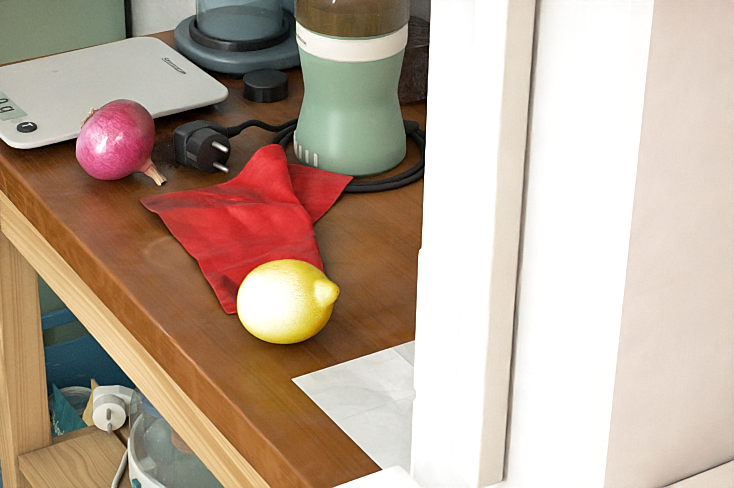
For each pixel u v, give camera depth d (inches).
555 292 24.37
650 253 23.26
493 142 23.78
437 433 28.33
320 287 49.68
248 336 51.30
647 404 24.59
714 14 21.96
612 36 21.86
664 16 21.52
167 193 58.82
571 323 24.21
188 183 59.67
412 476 31.55
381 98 59.39
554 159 23.60
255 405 48.22
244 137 62.87
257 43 67.44
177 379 51.38
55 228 57.72
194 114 64.47
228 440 49.10
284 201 58.18
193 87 64.84
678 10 21.60
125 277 54.12
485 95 23.66
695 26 21.88
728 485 25.51
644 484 25.35
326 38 57.91
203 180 59.89
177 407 56.48
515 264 24.91
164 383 56.98
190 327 51.67
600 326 23.64
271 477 47.06
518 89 23.51
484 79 23.59
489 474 26.56
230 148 60.39
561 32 22.77
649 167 22.54
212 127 60.56
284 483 46.39
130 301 53.22
